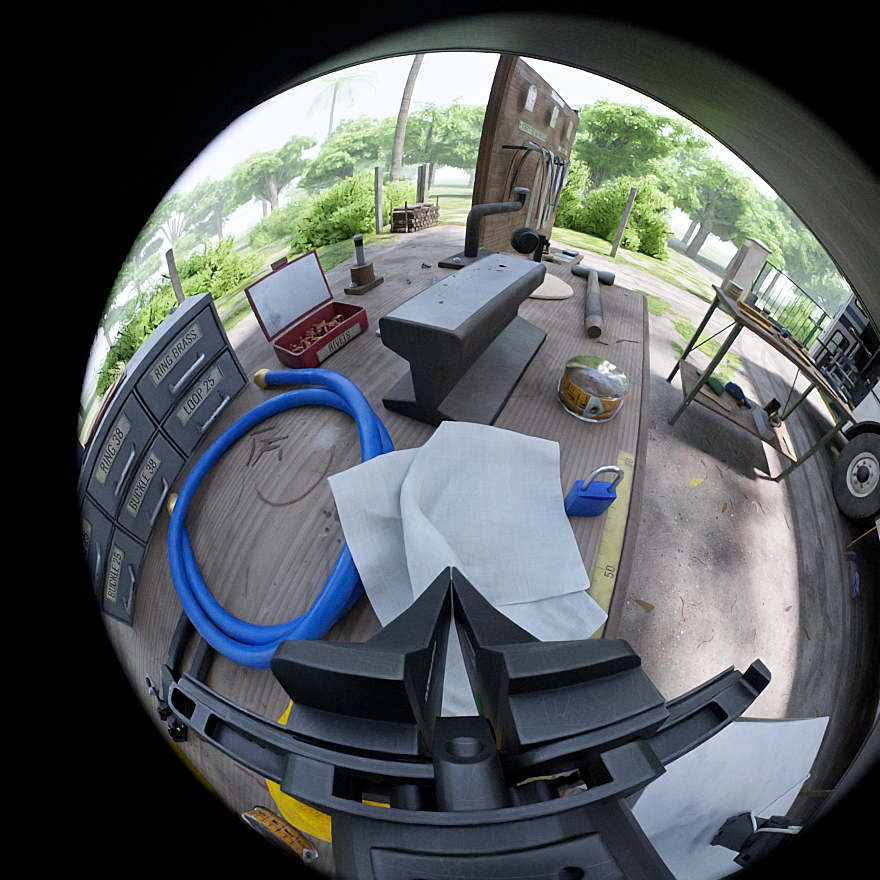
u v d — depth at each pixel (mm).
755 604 996
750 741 146
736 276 3118
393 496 155
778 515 1337
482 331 169
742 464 1505
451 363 162
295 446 188
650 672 806
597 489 181
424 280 384
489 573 165
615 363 321
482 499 185
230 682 72
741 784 105
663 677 796
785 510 1375
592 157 4737
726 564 1099
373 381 241
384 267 415
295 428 197
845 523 1490
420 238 3113
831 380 932
